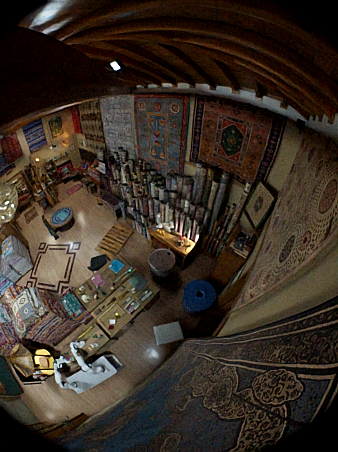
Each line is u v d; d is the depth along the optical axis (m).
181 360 1.329
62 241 4.827
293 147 1.837
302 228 0.662
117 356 2.585
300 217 0.772
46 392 1.256
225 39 0.387
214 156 3.038
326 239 0.379
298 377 0.110
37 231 5.091
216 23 0.303
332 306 0.182
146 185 4.303
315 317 0.224
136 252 4.658
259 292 0.854
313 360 0.114
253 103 1.859
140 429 0.242
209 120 2.598
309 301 0.346
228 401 0.221
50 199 5.826
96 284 3.101
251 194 2.887
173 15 0.324
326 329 0.150
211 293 2.972
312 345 0.155
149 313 3.415
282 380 0.145
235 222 3.513
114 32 0.592
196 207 3.682
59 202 6.310
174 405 0.404
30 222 5.433
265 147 2.192
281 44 0.214
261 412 0.091
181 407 0.347
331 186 0.432
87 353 1.959
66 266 4.172
